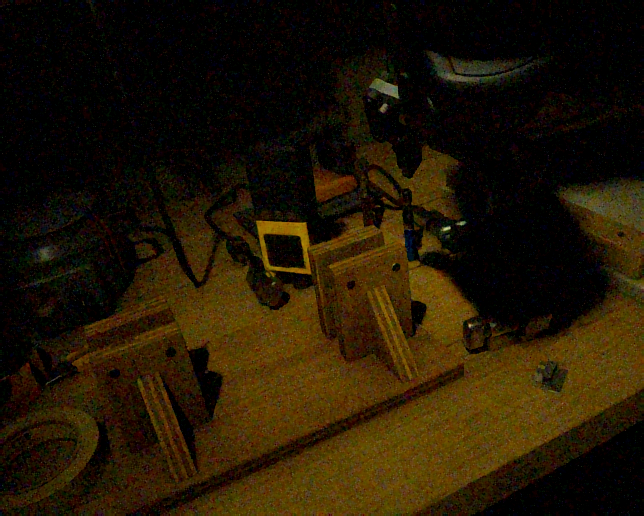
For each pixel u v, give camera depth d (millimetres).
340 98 1056
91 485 470
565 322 566
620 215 692
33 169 889
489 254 694
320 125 802
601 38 1254
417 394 505
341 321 511
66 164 907
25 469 500
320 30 988
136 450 474
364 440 476
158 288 737
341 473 451
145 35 868
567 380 500
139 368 444
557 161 853
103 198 953
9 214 690
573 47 1231
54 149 890
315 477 451
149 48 868
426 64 288
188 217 914
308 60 1001
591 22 1224
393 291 519
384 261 501
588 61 1265
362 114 1089
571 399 480
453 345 562
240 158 1024
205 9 897
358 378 515
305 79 1013
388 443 470
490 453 446
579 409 470
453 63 275
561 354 528
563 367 514
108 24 850
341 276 488
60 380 602
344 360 538
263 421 486
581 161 841
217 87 908
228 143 1004
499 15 262
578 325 559
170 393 465
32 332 690
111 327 465
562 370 509
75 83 864
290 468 462
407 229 686
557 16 291
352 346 526
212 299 696
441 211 807
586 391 485
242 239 768
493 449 449
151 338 442
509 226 697
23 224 660
